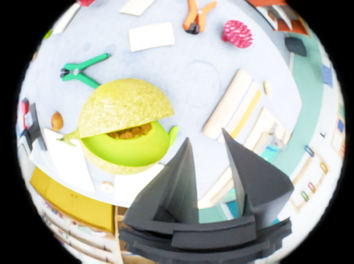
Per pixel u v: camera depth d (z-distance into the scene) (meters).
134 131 0.175
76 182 0.268
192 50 0.199
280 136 0.439
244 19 0.159
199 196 0.484
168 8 0.132
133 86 0.113
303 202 0.560
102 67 0.167
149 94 0.121
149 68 0.199
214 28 0.176
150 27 0.147
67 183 0.273
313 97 0.763
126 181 0.311
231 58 0.222
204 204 0.534
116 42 0.150
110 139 0.121
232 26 0.142
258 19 0.711
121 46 0.159
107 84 0.105
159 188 0.055
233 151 0.061
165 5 0.125
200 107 0.268
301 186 0.775
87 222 0.668
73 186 0.288
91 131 0.084
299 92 1.091
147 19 0.139
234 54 0.217
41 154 0.167
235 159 0.054
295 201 0.751
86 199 0.979
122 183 0.312
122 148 0.124
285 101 0.347
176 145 0.303
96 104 0.088
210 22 0.166
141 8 0.113
